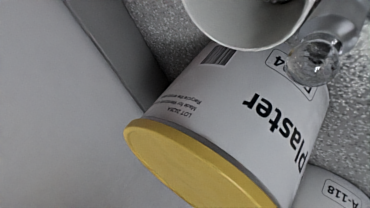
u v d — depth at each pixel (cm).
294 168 17.5
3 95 23.6
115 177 34.2
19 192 25.9
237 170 14.5
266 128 16.7
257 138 16.2
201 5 13.6
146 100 34.6
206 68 20.2
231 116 16.6
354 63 18.6
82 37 27.9
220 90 18.0
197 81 19.4
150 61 34.1
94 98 30.1
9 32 23.2
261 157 15.8
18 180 25.7
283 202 16.5
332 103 22.4
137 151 24.6
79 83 28.5
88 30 27.2
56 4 25.6
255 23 13.8
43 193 27.6
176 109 17.8
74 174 29.8
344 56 18.7
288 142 17.3
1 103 23.6
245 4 14.8
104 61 30.3
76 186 30.3
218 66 19.8
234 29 13.8
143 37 32.7
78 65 28.1
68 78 27.5
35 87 25.3
